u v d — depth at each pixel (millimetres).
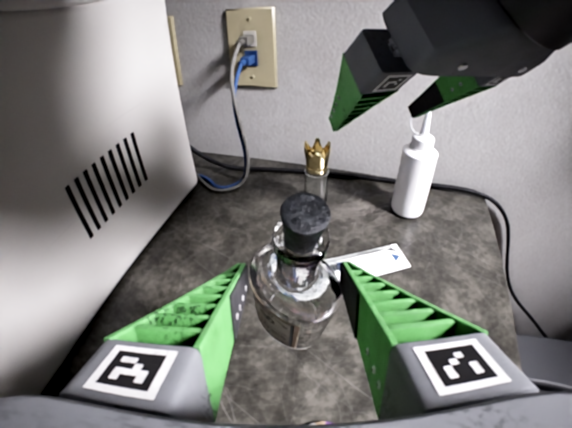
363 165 470
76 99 222
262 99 451
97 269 283
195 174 445
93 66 229
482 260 333
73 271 251
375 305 96
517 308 551
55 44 186
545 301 515
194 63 441
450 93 218
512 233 453
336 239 370
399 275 325
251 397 232
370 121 423
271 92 439
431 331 79
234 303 112
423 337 79
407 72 143
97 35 222
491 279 310
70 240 244
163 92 336
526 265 481
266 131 484
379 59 139
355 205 417
